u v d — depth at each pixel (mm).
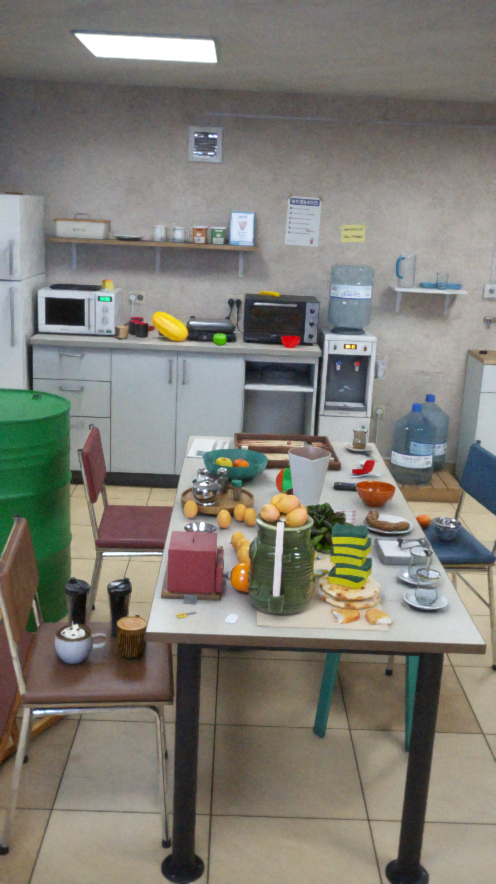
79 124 5370
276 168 5449
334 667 2888
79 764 2744
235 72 4601
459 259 5605
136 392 5211
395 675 3359
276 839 2460
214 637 2050
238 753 2837
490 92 4896
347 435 5499
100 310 5237
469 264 5614
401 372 5797
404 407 5860
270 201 5501
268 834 2478
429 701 2179
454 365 5787
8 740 2848
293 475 2871
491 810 2623
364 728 3007
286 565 2098
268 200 5499
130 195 5484
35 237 5253
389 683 3300
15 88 5313
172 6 3107
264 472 3305
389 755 2864
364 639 2058
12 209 4831
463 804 2643
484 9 2928
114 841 2423
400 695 3222
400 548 2547
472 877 2354
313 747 2887
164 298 5655
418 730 2208
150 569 4216
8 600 2178
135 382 5195
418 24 3211
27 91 5318
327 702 2909
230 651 3480
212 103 5345
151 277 5619
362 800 2640
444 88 4825
